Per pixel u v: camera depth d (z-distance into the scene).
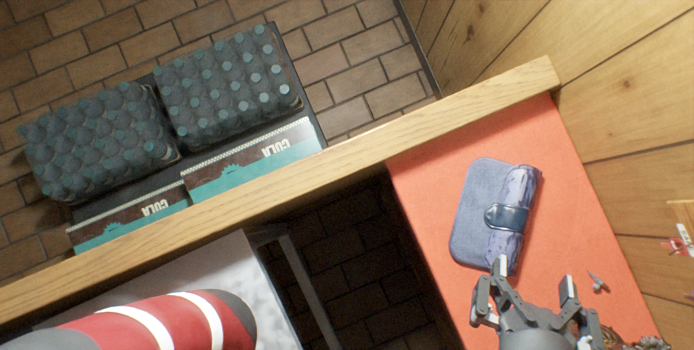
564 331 0.597
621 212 1.003
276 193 1.011
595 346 0.589
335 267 1.959
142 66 1.998
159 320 0.570
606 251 1.060
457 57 1.552
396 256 1.959
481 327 1.056
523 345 0.550
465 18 1.360
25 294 1.008
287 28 1.999
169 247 1.009
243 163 1.619
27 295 1.008
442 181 1.069
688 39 0.660
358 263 1.959
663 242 0.907
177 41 2.001
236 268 1.123
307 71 1.991
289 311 1.954
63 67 2.001
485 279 0.631
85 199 1.834
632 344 0.897
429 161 1.071
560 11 0.915
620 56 0.806
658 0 0.682
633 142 0.868
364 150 1.013
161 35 2.003
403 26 1.995
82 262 1.009
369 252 1.960
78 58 2.002
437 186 1.068
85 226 1.740
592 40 0.860
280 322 1.117
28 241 1.975
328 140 1.979
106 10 2.009
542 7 0.968
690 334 0.947
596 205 1.064
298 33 1.998
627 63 0.797
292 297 1.956
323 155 1.013
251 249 1.125
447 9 1.462
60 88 1.998
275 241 1.966
